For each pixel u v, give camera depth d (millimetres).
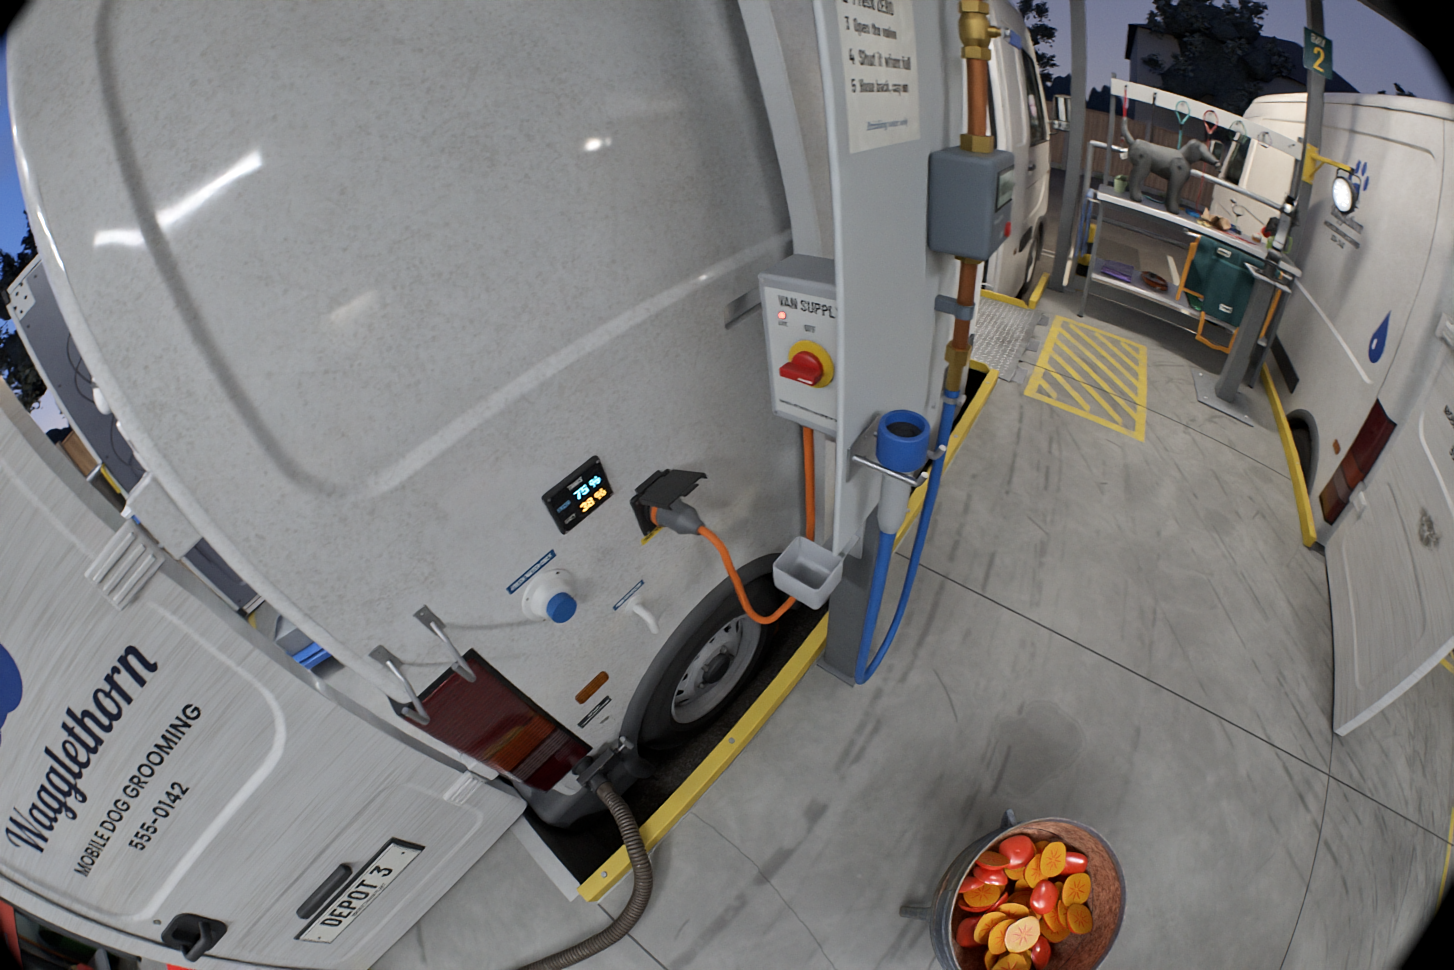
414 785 724
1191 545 1194
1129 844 685
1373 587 557
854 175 309
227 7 156
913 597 1334
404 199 417
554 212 556
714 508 1068
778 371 576
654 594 1022
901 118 326
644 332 723
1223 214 2777
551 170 529
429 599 603
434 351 508
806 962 712
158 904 238
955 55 359
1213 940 384
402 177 405
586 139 544
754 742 1119
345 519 473
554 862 940
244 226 298
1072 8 1340
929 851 842
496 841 983
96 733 226
